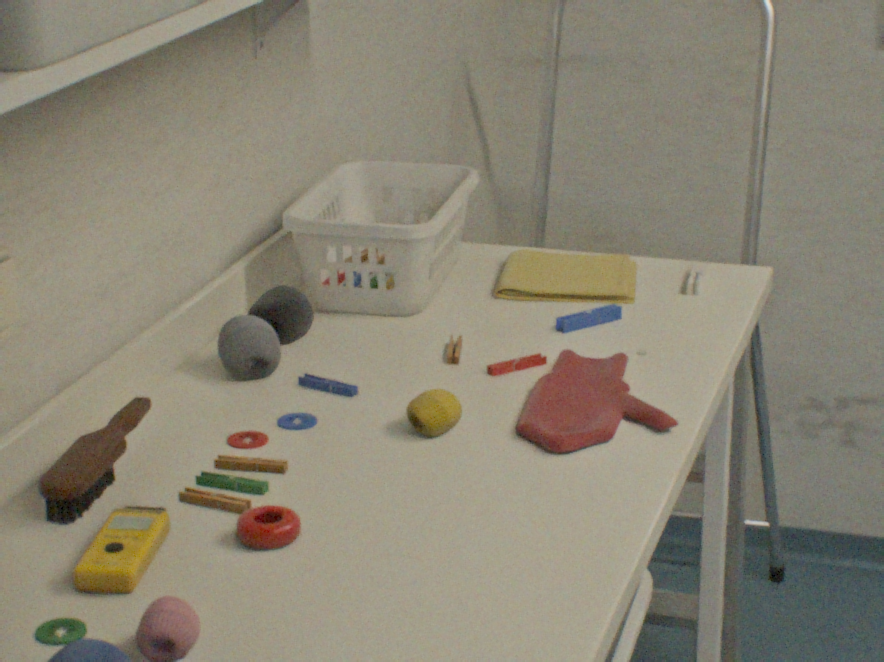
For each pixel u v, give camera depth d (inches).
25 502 69.33
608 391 78.38
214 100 86.79
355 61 104.77
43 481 67.26
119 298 79.28
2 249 66.44
